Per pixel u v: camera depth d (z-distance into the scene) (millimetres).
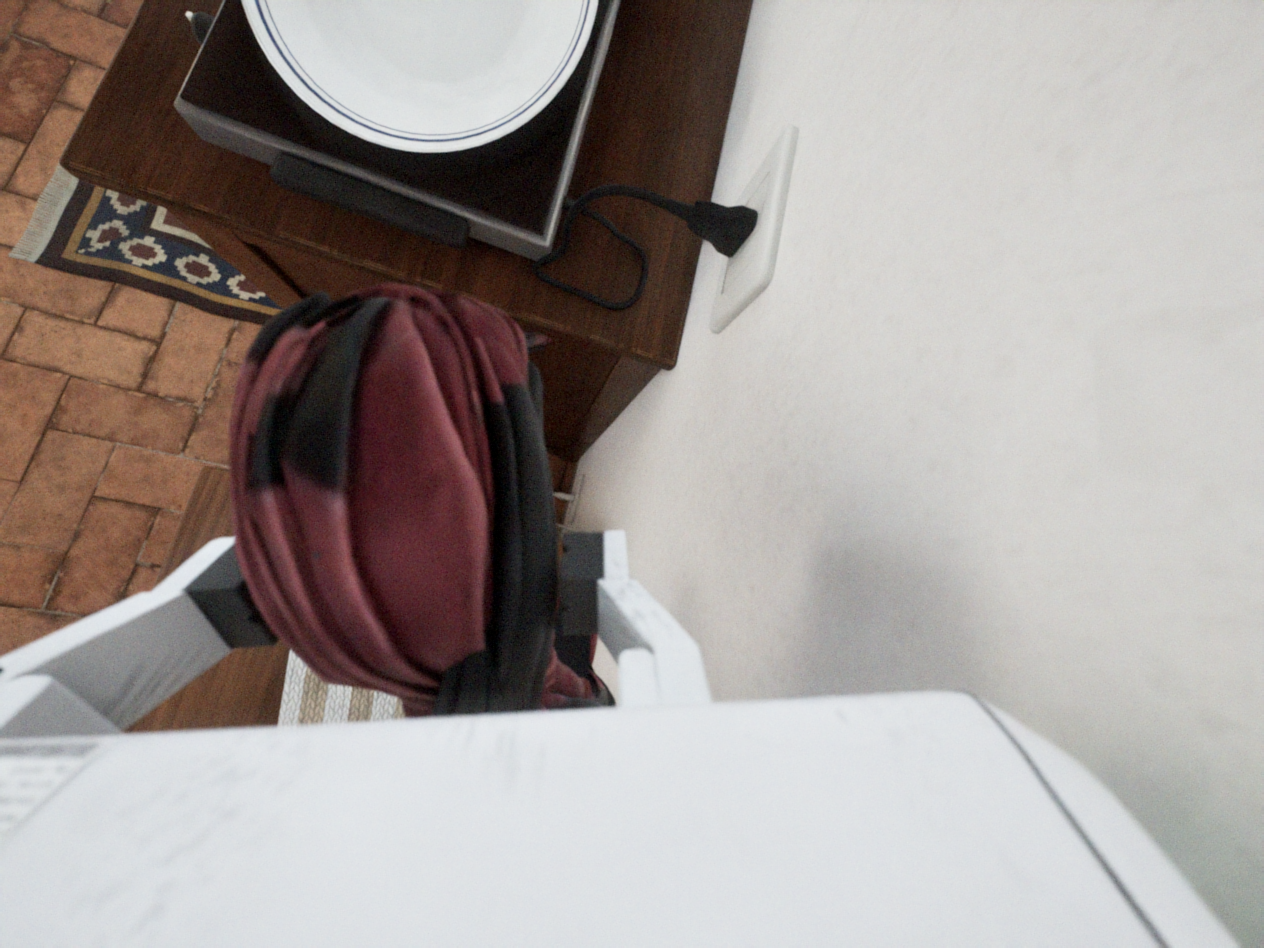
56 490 981
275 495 63
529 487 75
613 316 402
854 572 135
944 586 106
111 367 1033
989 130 128
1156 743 67
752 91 399
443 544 67
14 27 1060
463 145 307
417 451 65
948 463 113
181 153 325
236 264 445
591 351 467
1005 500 98
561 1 352
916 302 138
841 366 168
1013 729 53
